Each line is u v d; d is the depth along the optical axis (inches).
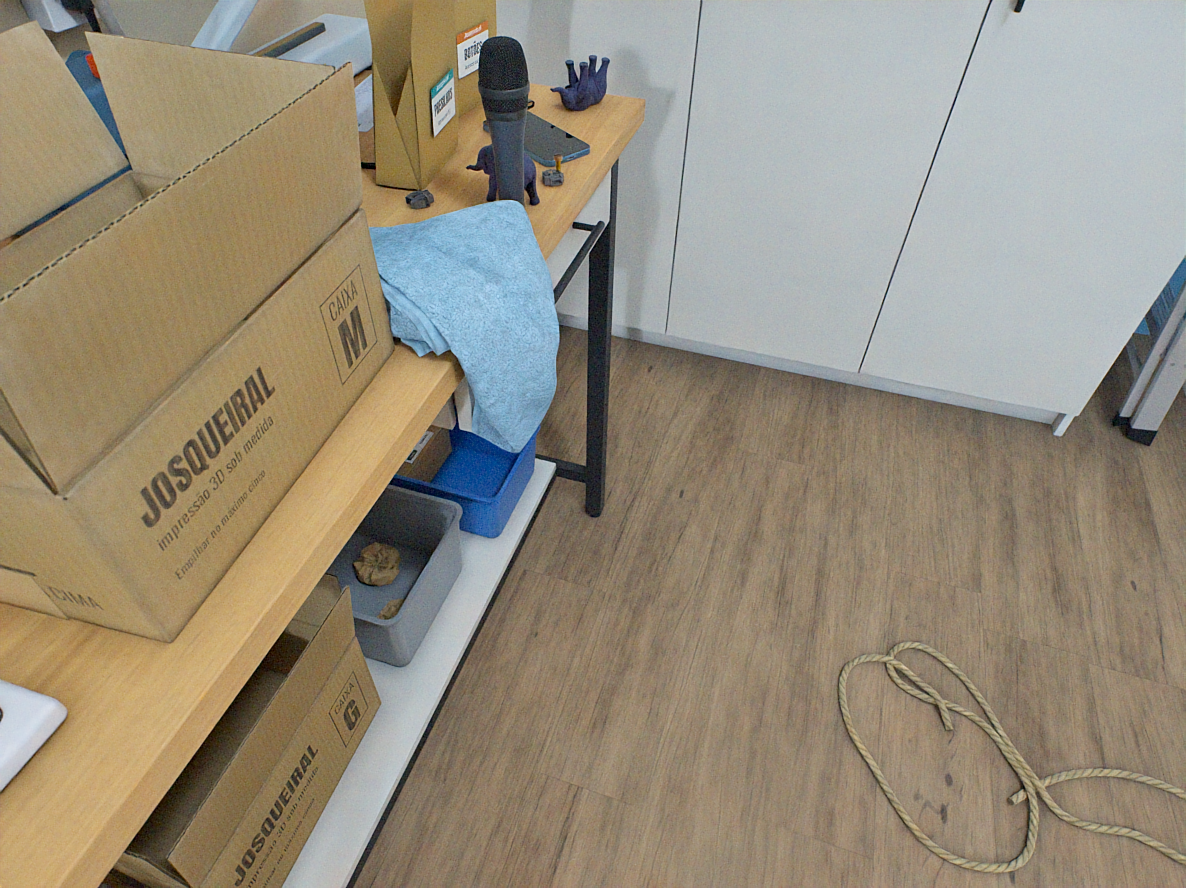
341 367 22.46
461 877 45.71
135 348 14.64
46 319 12.45
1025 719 53.25
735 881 45.74
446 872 45.89
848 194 63.46
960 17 53.15
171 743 16.27
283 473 20.64
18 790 15.48
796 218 66.23
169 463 16.43
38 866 14.51
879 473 69.77
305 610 41.24
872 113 58.81
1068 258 61.57
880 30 55.06
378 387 24.38
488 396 26.62
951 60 54.96
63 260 12.45
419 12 29.27
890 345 71.70
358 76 43.66
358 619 44.93
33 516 14.84
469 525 55.78
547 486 61.17
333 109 18.90
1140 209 57.71
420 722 46.28
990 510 66.77
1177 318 65.03
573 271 35.16
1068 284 62.93
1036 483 69.13
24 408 12.60
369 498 22.00
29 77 20.64
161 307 14.99
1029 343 67.36
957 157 59.05
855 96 58.38
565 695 53.91
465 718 52.64
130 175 23.41
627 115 40.32
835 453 71.56
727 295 73.57
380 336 24.45
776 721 52.77
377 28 30.06
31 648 17.69
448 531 48.78
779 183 64.64
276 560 19.48
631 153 66.99
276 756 36.13
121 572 15.77
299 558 19.54
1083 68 53.00
